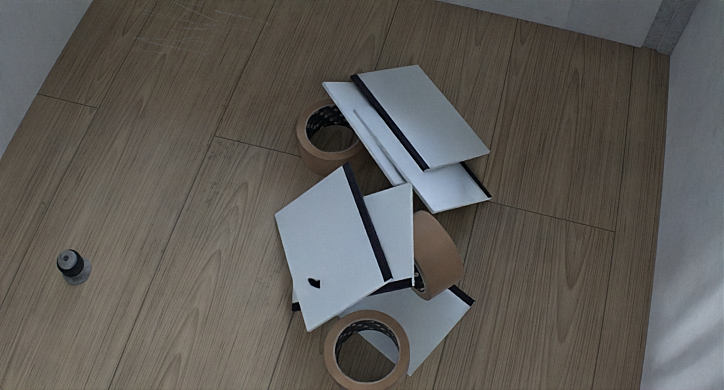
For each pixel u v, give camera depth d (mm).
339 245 900
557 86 1092
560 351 895
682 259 836
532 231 976
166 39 1143
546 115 1066
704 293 731
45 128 1064
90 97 1091
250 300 933
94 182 1018
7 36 984
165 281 945
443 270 857
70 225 985
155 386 877
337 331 858
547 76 1101
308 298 896
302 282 912
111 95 1092
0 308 925
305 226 946
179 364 891
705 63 914
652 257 954
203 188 1012
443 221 985
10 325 913
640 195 1000
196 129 1059
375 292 849
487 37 1138
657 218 983
